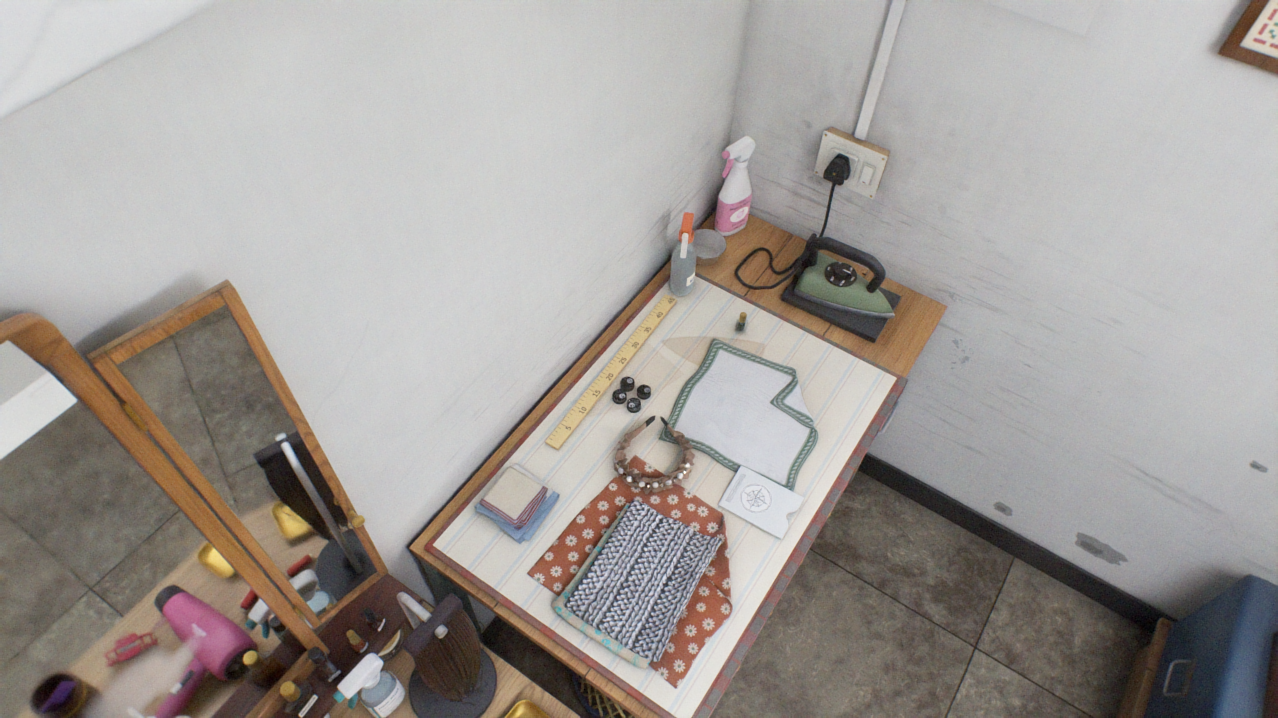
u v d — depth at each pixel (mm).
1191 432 1791
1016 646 2258
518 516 1527
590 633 1419
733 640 1434
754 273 1955
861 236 1949
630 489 1598
